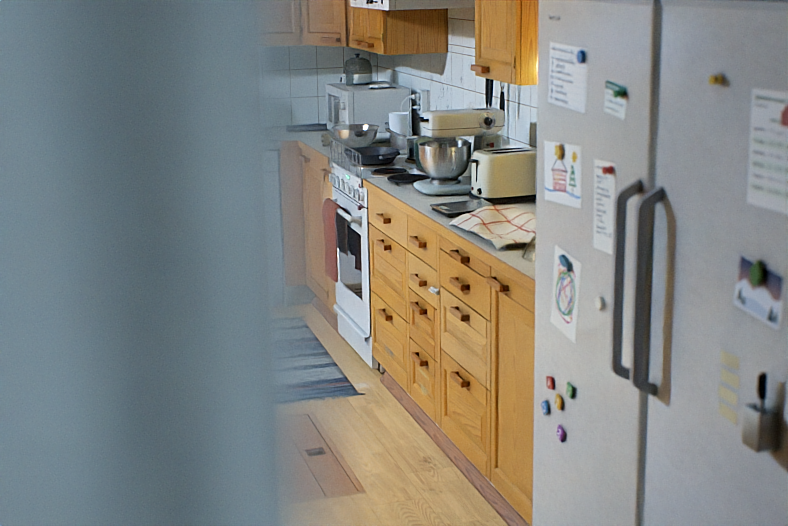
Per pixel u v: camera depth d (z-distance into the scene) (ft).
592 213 9.236
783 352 6.993
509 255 11.977
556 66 9.616
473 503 13.226
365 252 16.792
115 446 0.371
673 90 7.916
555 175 9.823
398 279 15.404
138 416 0.386
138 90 0.355
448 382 13.863
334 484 13.782
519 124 15.992
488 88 16.322
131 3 0.349
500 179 14.390
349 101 19.552
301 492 0.401
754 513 7.440
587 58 9.077
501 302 12.028
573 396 9.879
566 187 9.640
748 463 7.454
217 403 0.385
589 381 9.558
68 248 0.353
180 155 0.363
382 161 17.557
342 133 18.496
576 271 9.601
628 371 8.773
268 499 0.398
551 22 9.638
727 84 7.301
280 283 0.382
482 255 12.199
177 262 0.370
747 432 7.182
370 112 19.697
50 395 0.361
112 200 0.354
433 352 14.257
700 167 7.682
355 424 15.556
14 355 0.355
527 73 13.339
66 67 0.341
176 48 0.355
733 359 7.506
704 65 7.529
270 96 0.367
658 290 8.351
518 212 13.158
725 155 7.392
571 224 9.618
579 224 9.476
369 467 14.221
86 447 0.368
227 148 0.366
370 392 16.706
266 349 0.385
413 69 20.135
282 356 0.387
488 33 13.961
